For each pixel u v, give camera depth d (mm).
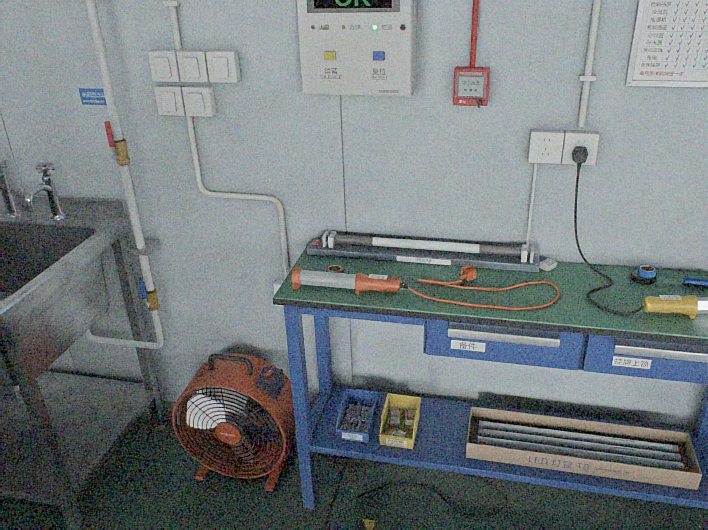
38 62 1988
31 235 2178
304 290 1796
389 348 2191
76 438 2239
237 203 2061
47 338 1892
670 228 1785
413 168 1873
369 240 1950
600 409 2113
